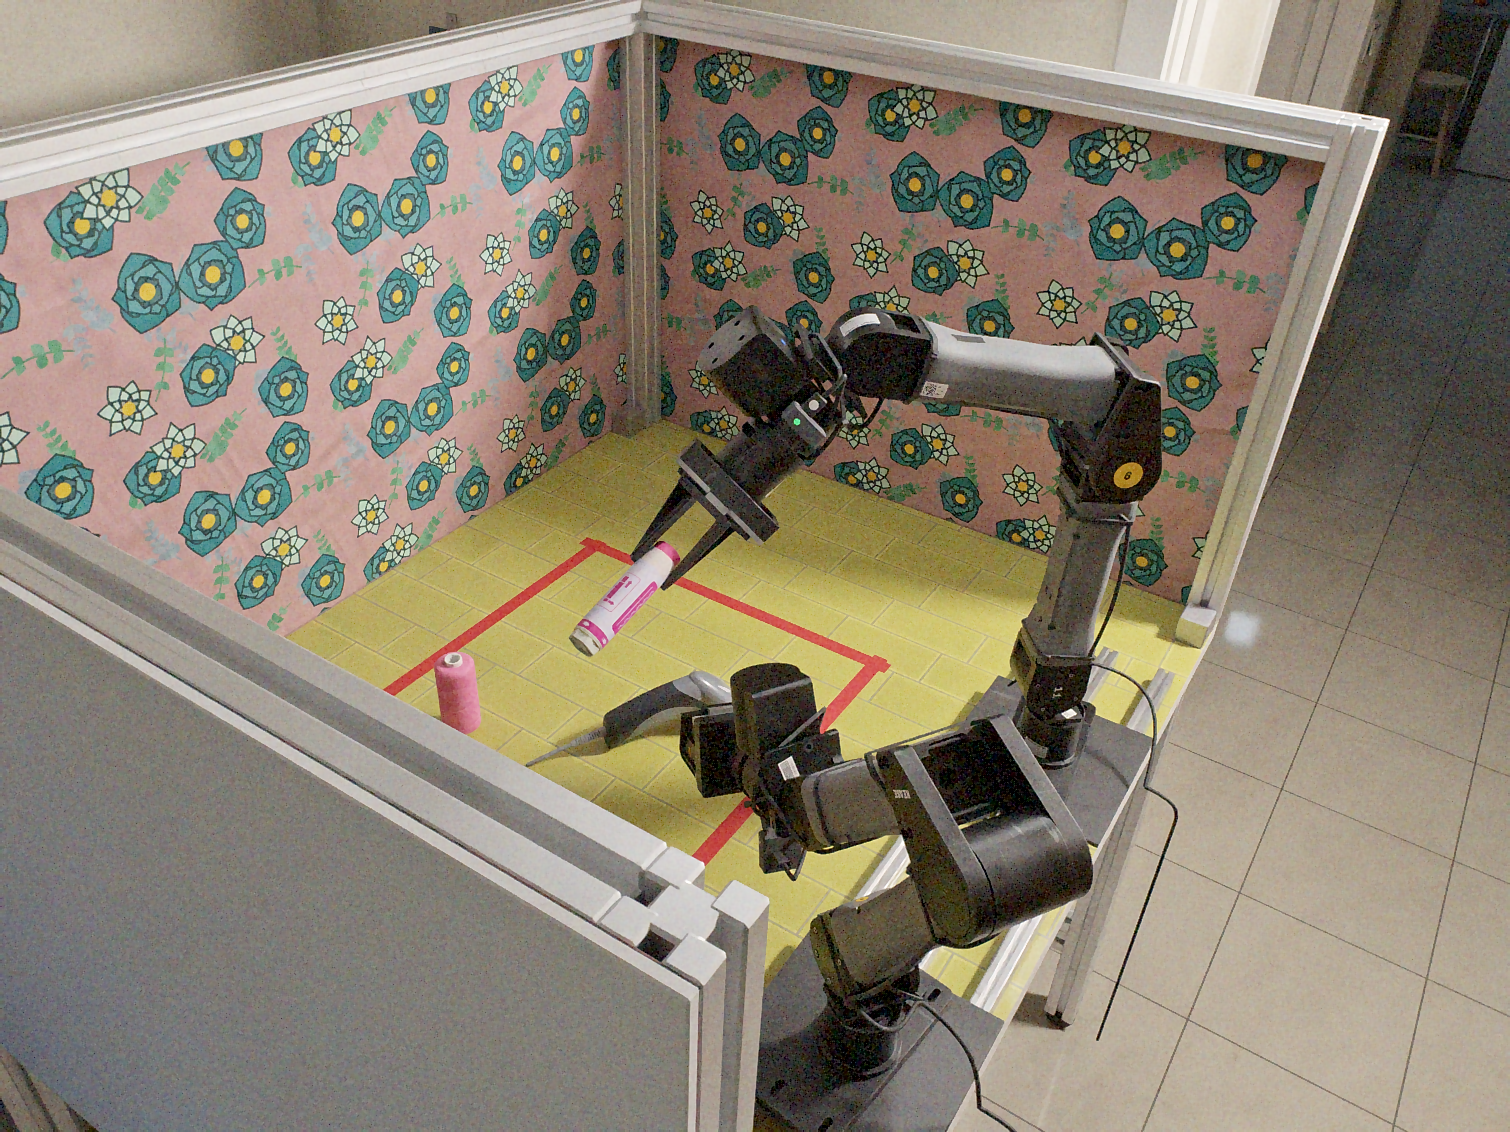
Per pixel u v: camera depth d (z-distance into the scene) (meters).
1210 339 1.390
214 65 1.979
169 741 0.470
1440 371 4.203
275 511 1.367
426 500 1.578
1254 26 1.816
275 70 1.176
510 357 1.622
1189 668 1.469
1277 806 2.457
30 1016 0.874
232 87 1.126
